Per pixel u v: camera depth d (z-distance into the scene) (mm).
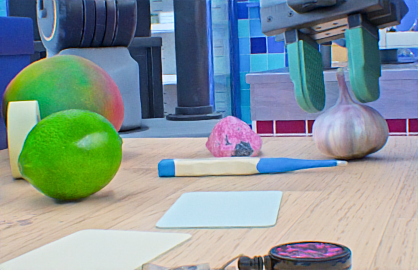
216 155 692
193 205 484
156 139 854
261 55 5365
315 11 649
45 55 1364
